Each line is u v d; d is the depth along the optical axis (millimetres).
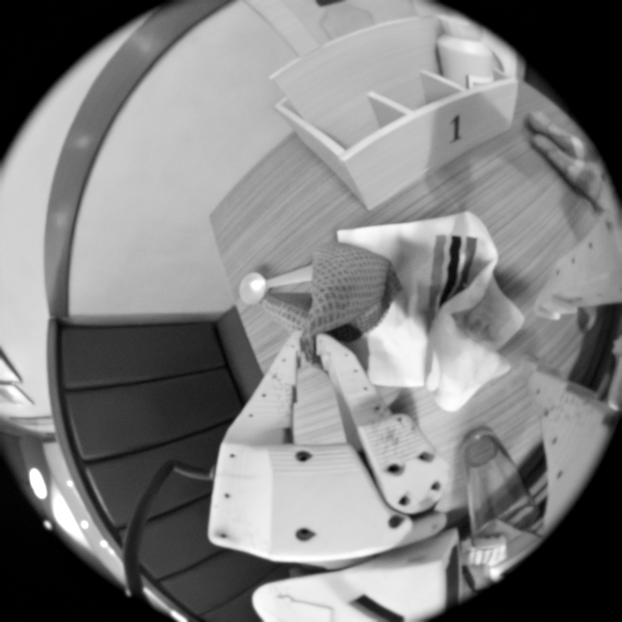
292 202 254
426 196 169
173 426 424
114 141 139
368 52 80
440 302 153
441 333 119
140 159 192
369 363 185
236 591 155
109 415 310
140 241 319
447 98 80
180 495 315
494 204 131
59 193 125
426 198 169
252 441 54
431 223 136
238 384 662
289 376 82
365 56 85
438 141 124
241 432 58
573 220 70
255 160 301
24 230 101
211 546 252
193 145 223
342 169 160
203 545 243
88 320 381
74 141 88
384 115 142
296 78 103
